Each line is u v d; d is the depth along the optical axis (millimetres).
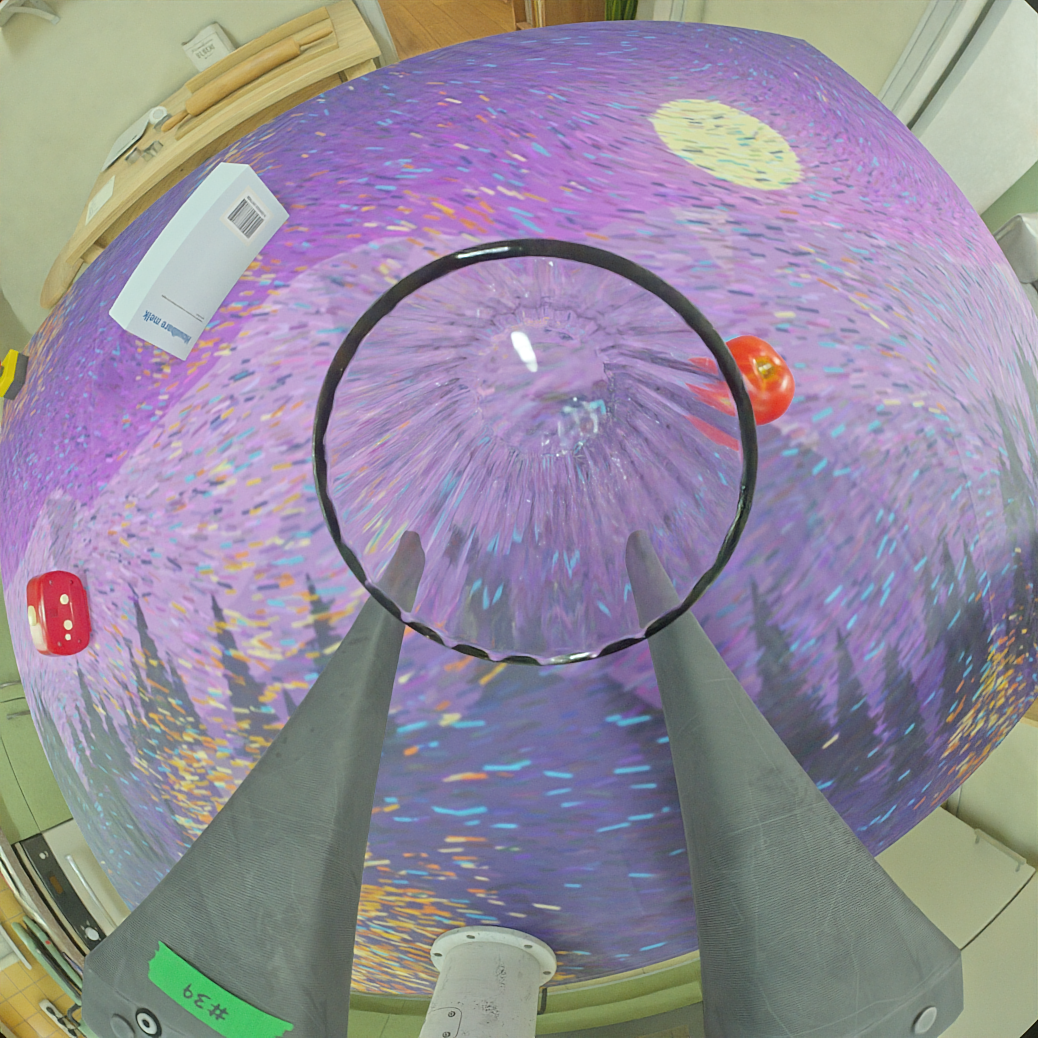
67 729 347
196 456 341
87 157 524
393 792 300
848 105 307
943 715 252
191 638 328
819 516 285
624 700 290
